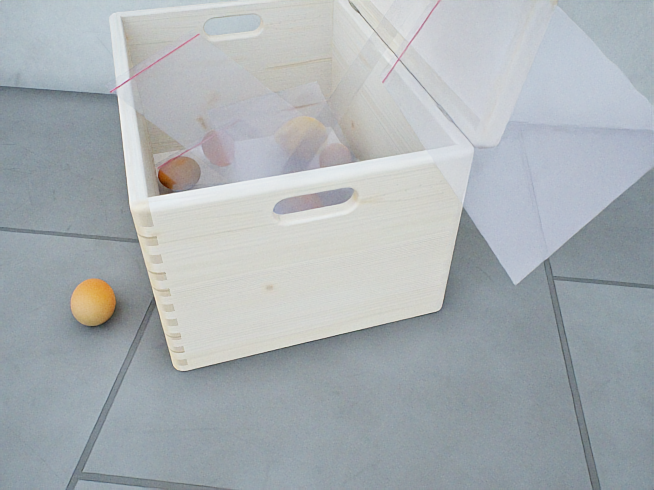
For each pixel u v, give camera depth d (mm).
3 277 707
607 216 799
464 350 635
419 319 665
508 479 532
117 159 885
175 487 524
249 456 546
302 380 605
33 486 525
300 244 542
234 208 493
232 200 488
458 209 574
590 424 573
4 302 679
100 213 794
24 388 597
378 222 553
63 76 1013
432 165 527
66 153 895
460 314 671
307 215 529
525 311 676
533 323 663
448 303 683
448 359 626
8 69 1017
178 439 557
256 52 820
